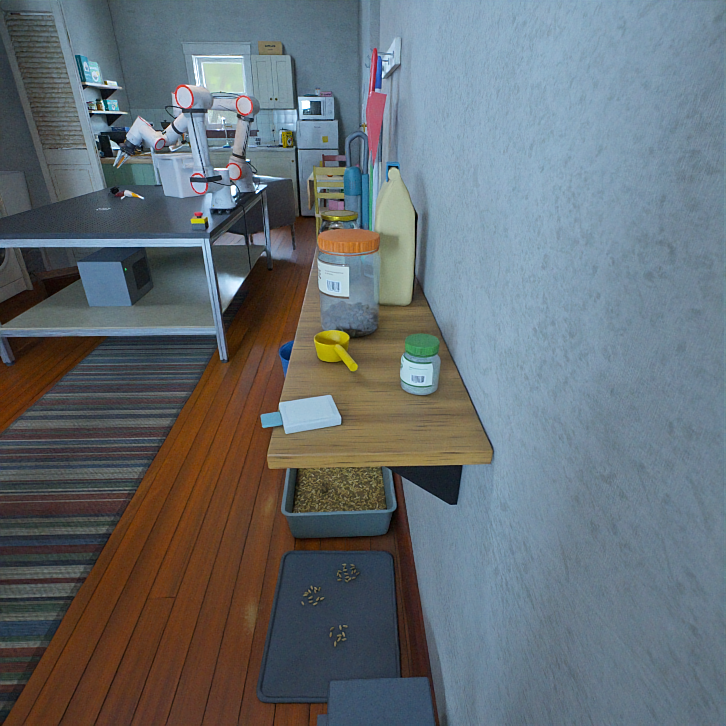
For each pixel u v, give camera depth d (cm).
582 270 33.5
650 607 26.4
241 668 117.5
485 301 57.5
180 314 268.8
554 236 38.0
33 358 269.2
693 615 23.0
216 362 265.5
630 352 27.9
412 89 118.6
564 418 36.7
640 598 27.3
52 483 176.2
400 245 90.0
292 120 652.8
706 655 22.2
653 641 26.1
